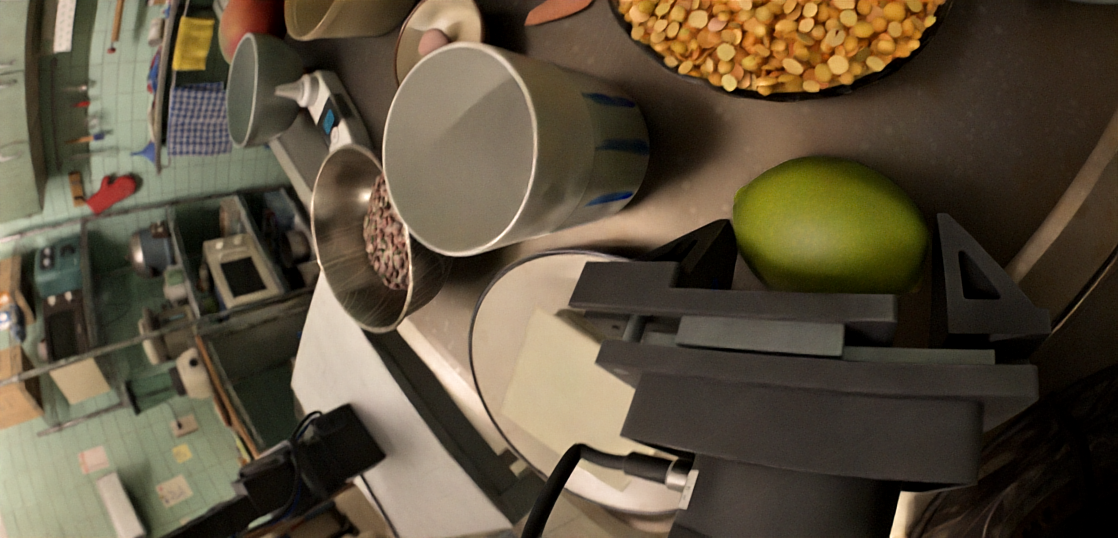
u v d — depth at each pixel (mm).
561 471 126
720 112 175
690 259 128
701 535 78
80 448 719
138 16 815
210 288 1463
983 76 114
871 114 144
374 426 473
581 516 1490
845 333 89
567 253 207
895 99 137
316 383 557
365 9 224
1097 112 87
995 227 126
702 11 112
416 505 487
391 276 276
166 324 1152
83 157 903
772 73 110
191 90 1098
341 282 278
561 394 219
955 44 117
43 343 704
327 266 275
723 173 182
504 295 240
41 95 592
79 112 807
